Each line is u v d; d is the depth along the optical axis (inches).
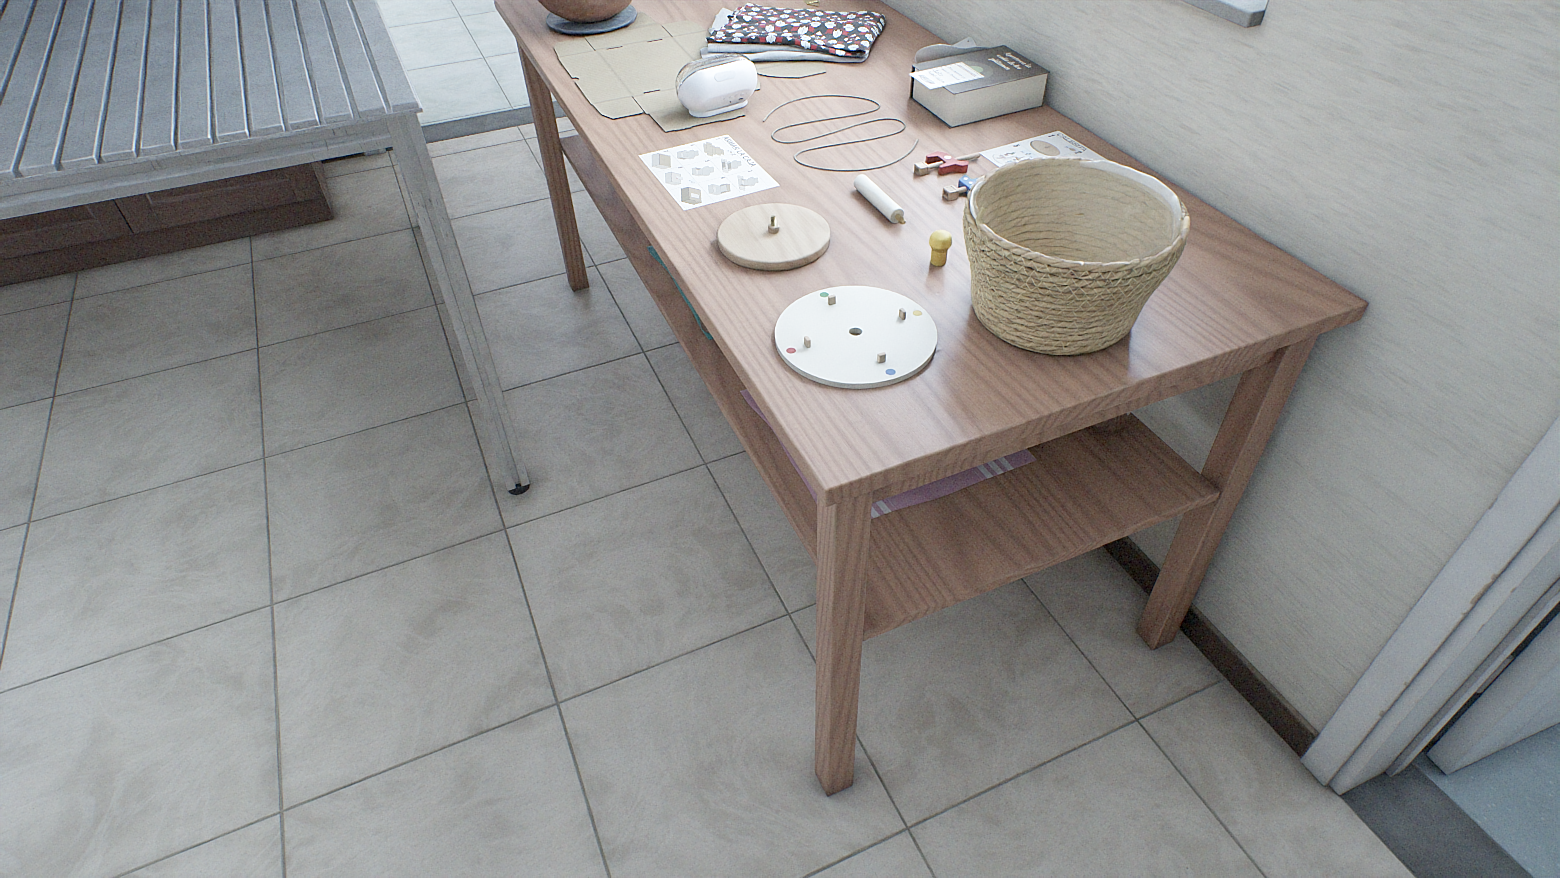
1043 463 57.10
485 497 78.80
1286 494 55.00
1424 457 46.29
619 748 61.70
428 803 59.30
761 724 62.72
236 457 83.11
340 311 99.35
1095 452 57.71
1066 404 40.98
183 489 80.34
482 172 121.90
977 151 58.82
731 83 61.91
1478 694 63.50
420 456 82.68
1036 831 57.13
